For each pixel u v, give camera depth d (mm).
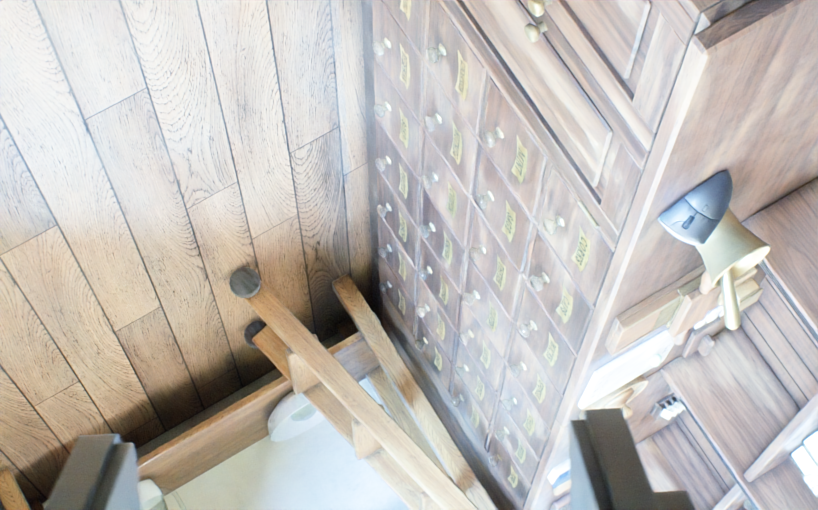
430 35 2786
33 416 4154
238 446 4763
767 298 3107
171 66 3020
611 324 2661
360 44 3383
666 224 2227
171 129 3234
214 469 4836
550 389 3298
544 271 2888
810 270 2517
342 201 4081
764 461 3038
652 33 1955
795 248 2531
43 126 2947
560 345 3049
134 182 3342
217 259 3946
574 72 2237
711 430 3225
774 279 2527
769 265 2522
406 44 2956
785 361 3187
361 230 4338
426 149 3220
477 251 3265
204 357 4500
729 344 3291
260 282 4076
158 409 4659
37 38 2694
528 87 2458
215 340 4432
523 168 2684
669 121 1939
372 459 4296
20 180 3069
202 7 2903
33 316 3629
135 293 3841
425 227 3589
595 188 2436
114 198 3353
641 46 2006
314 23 3191
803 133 2291
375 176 3948
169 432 4877
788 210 2554
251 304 4056
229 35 3042
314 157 3748
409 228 3748
